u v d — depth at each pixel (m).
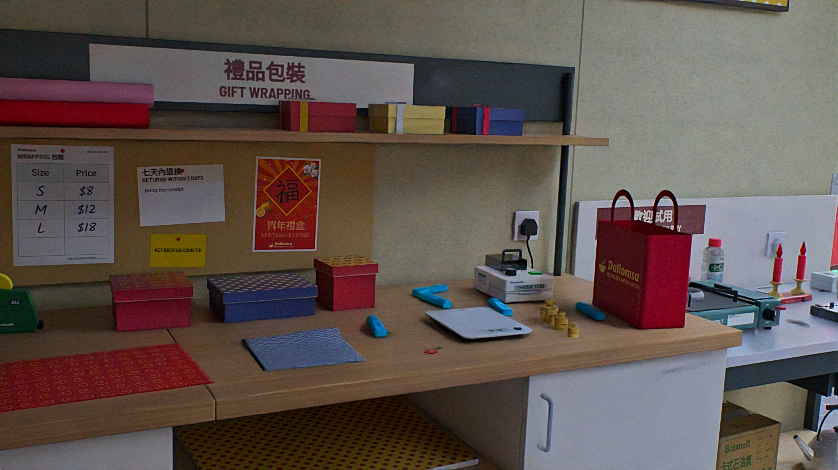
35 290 1.841
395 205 2.218
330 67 2.048
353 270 1.938
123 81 1.834
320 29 2.047
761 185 2.853
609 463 1.800
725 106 2.716
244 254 2.036
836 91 2.953
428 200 2.262
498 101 2.287
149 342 1.639
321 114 1.904
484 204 2.347
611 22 2.451
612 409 1.779
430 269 2.299
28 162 1.783
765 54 2.763
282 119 1.957
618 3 2.452
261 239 2.049
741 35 2.699
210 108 1.930
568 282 2.360
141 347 1.604
